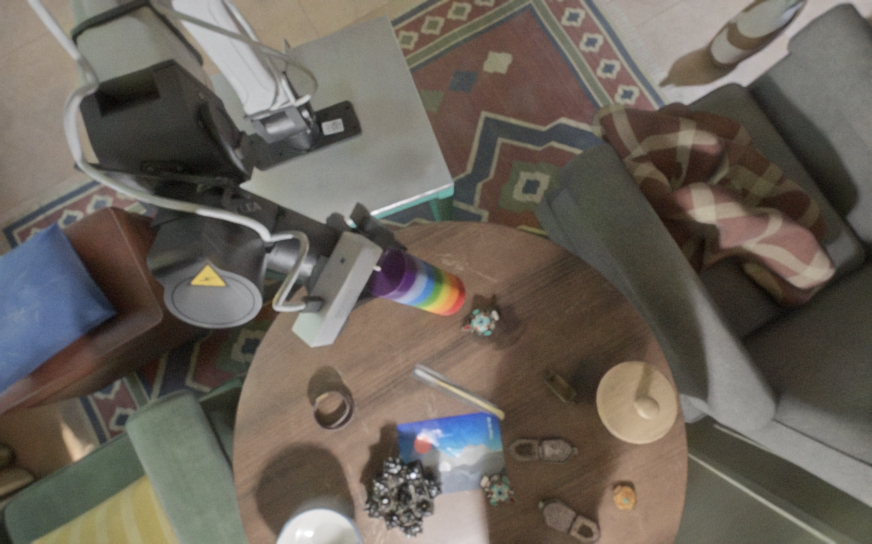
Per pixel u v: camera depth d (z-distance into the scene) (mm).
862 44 846
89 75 241
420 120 709
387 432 687
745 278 979
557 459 674
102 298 1008
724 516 874
